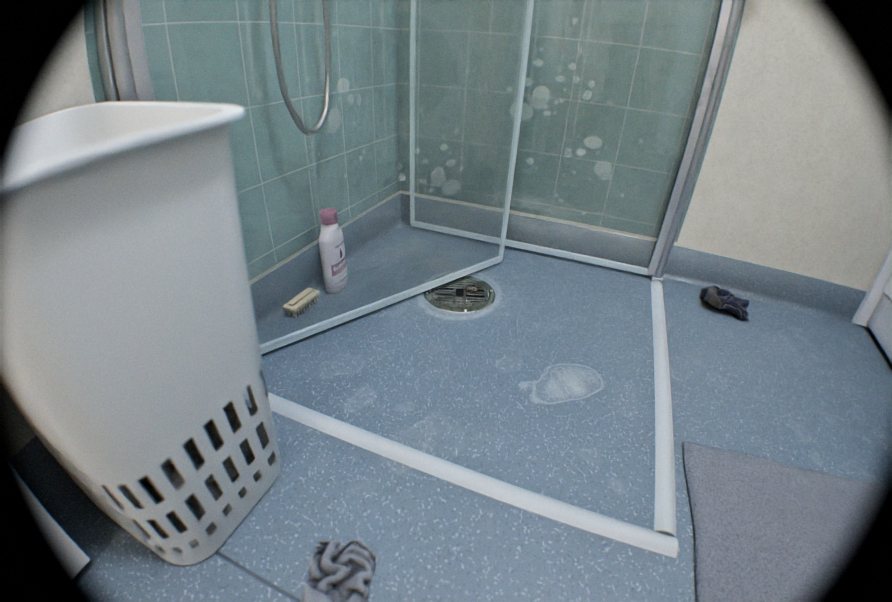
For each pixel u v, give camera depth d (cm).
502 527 55.1
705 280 115.9
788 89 86.0
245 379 46.6
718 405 76.1
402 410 72.0
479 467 63.1
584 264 123.4
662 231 109.5
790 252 103.3
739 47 86.0
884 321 92.4
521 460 64.5
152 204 30.2
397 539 52.9
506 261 122.4
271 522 53.4
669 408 74.6
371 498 57.7
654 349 90.0
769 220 101.8
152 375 34.3
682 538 53.9
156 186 30.0
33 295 23.3
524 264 121.4
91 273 26.9
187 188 32.8
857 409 75.1
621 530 54.3
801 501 57.1
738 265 110.3
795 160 92.6
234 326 42.7
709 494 58.7
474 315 97.7
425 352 85.4
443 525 55.0
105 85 47.6
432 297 103.0
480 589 48.0
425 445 66.0
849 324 103.0
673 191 103.5
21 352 24.4
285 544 51.1
